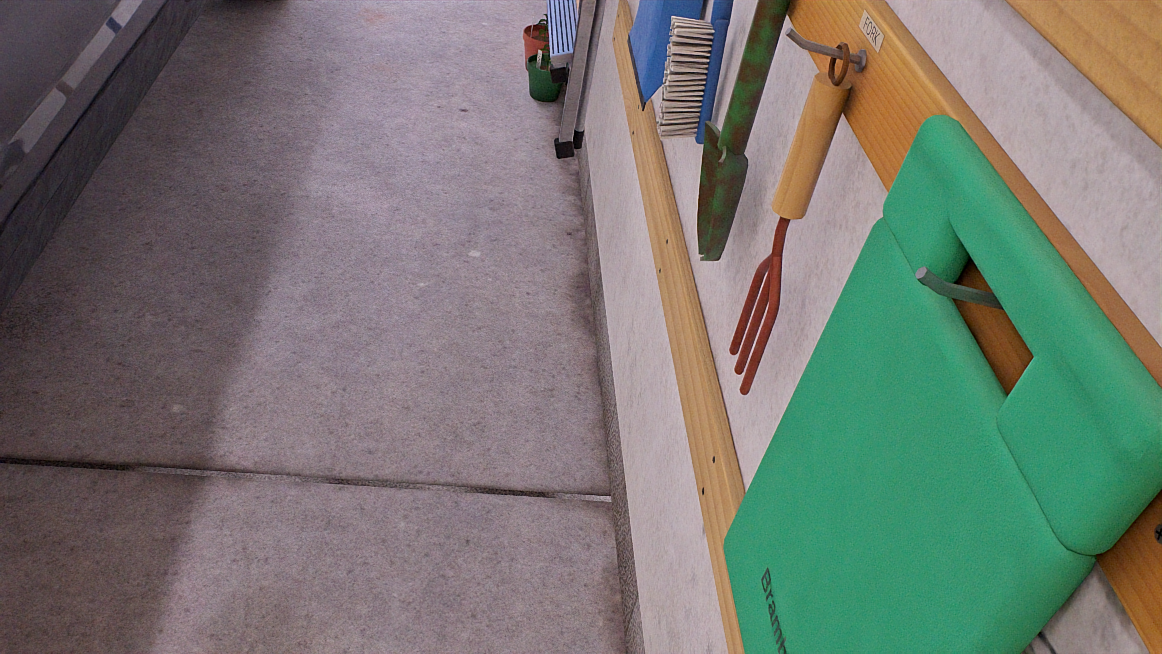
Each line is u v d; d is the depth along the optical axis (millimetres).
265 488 1624
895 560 531
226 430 1710
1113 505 387
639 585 1411
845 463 605
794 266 888
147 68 2043
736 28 1155
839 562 595
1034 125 534
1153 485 378
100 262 2014
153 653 1369
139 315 1907
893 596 528
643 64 1403
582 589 1562
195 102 2586
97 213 2143
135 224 2133
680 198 1368
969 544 467
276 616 1443
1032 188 524
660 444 1357
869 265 610
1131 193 452
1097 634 449
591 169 2327
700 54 1149
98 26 1722
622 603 1545
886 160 671
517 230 2344
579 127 2249
